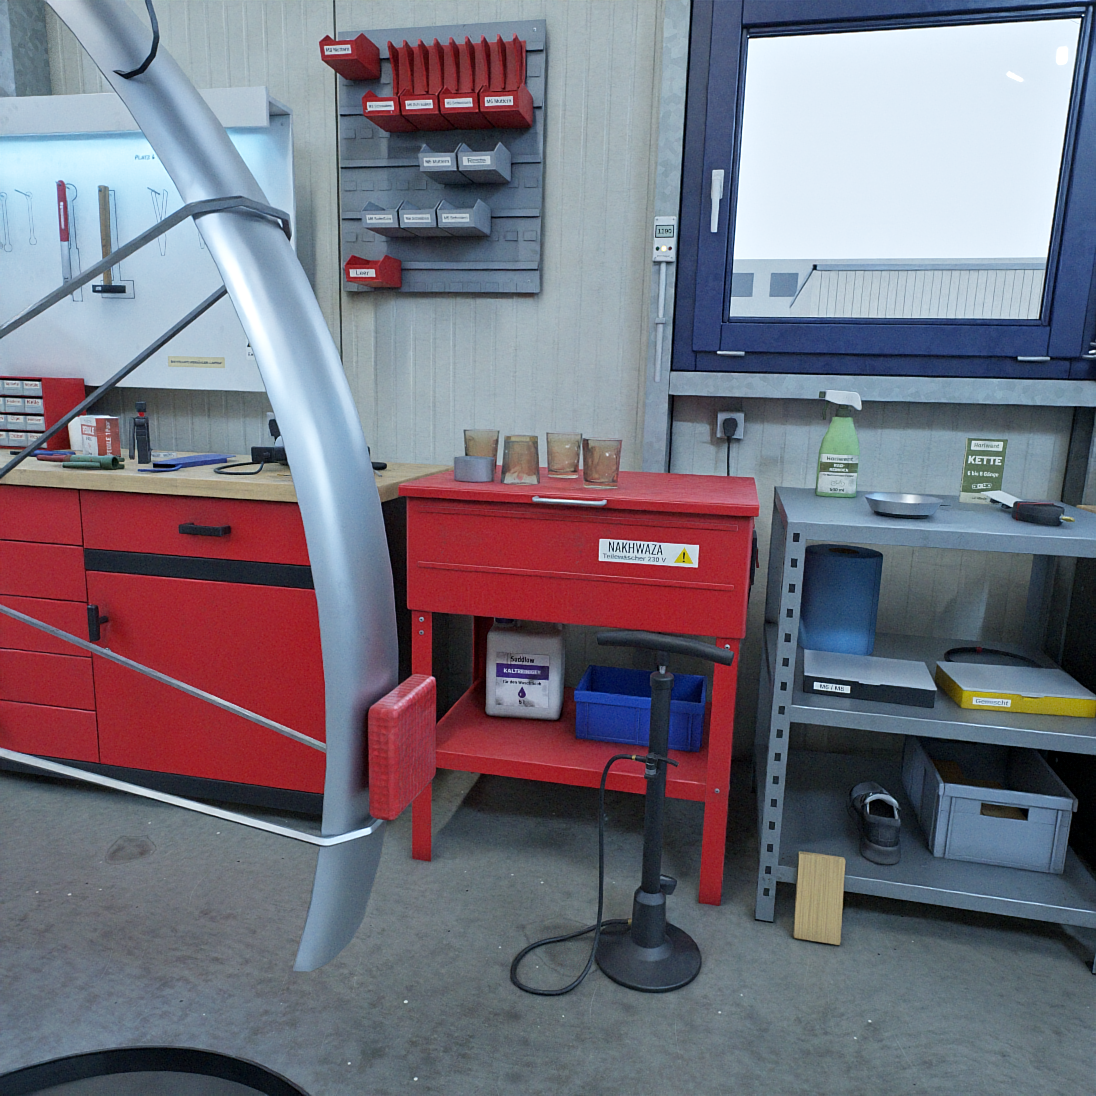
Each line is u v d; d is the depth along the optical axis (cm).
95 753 213.7
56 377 252.9
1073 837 214.6
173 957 160.6
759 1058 140.4
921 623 234.8
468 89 230.6
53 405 248.1
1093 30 191.4
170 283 247.4
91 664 209.1
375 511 33.0
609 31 225.0
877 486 230.8
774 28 206.0
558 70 229.4
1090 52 192.2
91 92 259.7
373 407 258.4
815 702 169.2
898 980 160.1
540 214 234.0
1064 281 201.1
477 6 231.1
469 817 215.1
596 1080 135.0
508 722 206.6
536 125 229.8
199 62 250.7
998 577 228.3
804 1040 144.6
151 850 196.4
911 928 175.8
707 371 228.8
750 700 249.2
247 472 201.5
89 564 204.0
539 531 173.8
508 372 247.3
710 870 180.2
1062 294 201.6
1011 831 174.5
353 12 238.4
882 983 159.2
